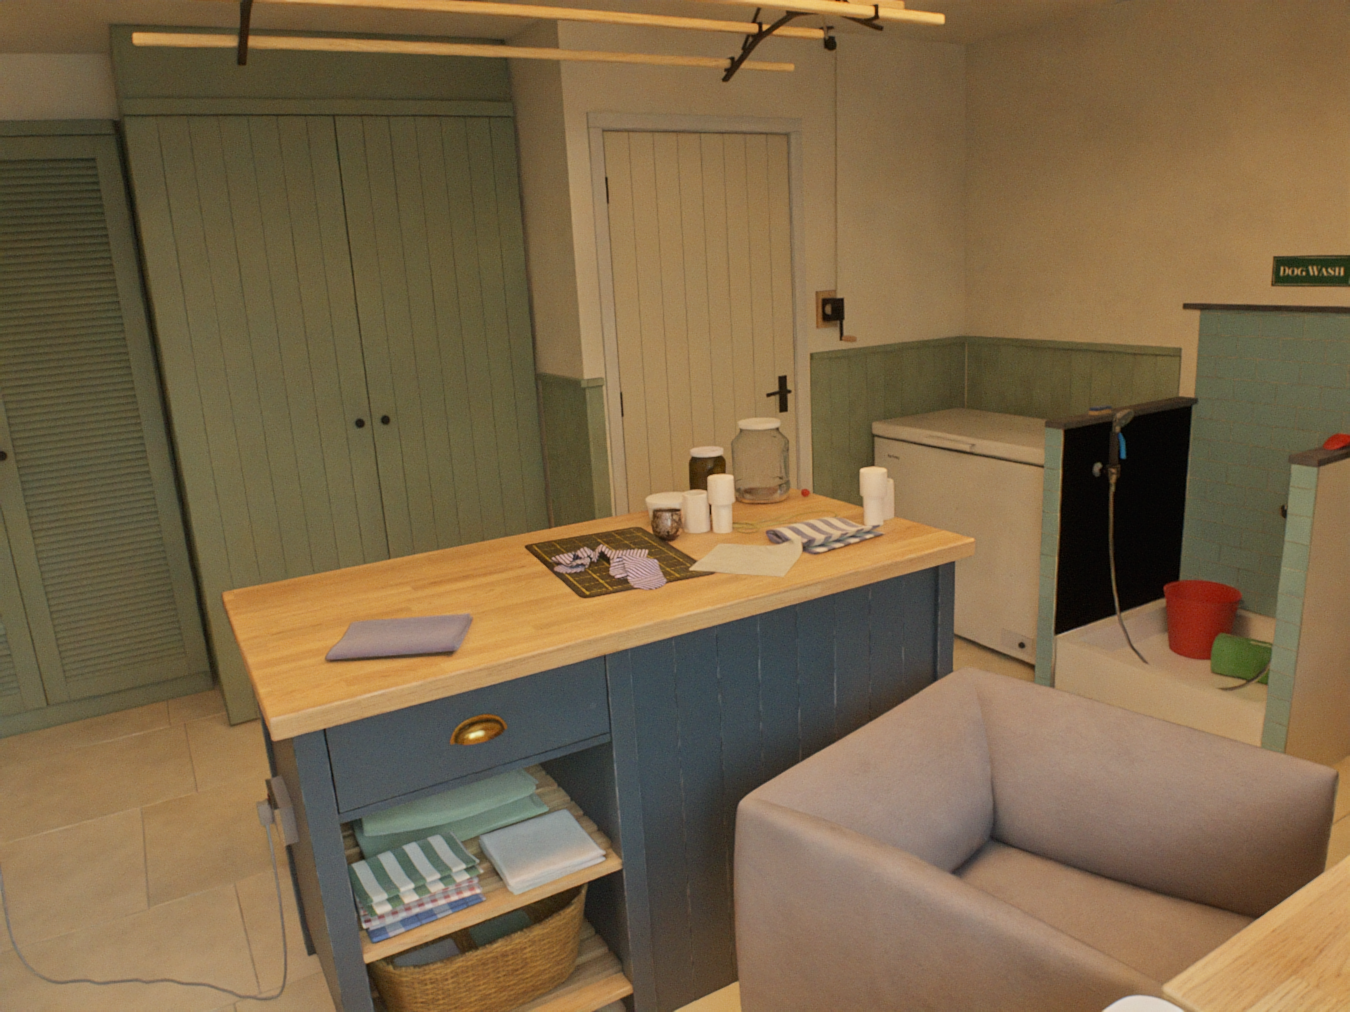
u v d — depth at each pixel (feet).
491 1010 6.174
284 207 10.708
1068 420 10.322
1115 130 11.650
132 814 9.644
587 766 6.584
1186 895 5.228
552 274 11.739
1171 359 11.526
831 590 6.508
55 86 10.594
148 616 12.009
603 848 6.394
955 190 13.785
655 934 6.497
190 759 10.762
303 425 11.265
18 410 10.890
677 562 6.944
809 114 12.314
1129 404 12.138
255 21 10.017
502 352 12.313
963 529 12.317
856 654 6.929
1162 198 11.287
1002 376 13.856
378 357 11.550
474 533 12.589
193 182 10.202
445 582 6.816
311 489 11.450
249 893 8.285
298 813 6.009
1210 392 11.174
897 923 4.306
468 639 5.723
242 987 7.137
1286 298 10.248
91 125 10.666
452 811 6.498
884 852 4.483
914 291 13.753
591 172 10.977
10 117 10.437
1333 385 9.954
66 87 10.650
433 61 11.267
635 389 11.828
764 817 4.863
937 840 5.331
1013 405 13.774
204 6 9.317
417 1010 5.950
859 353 13.345
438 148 11.425
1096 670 10.387
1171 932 4.875
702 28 7.050
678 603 6.132
